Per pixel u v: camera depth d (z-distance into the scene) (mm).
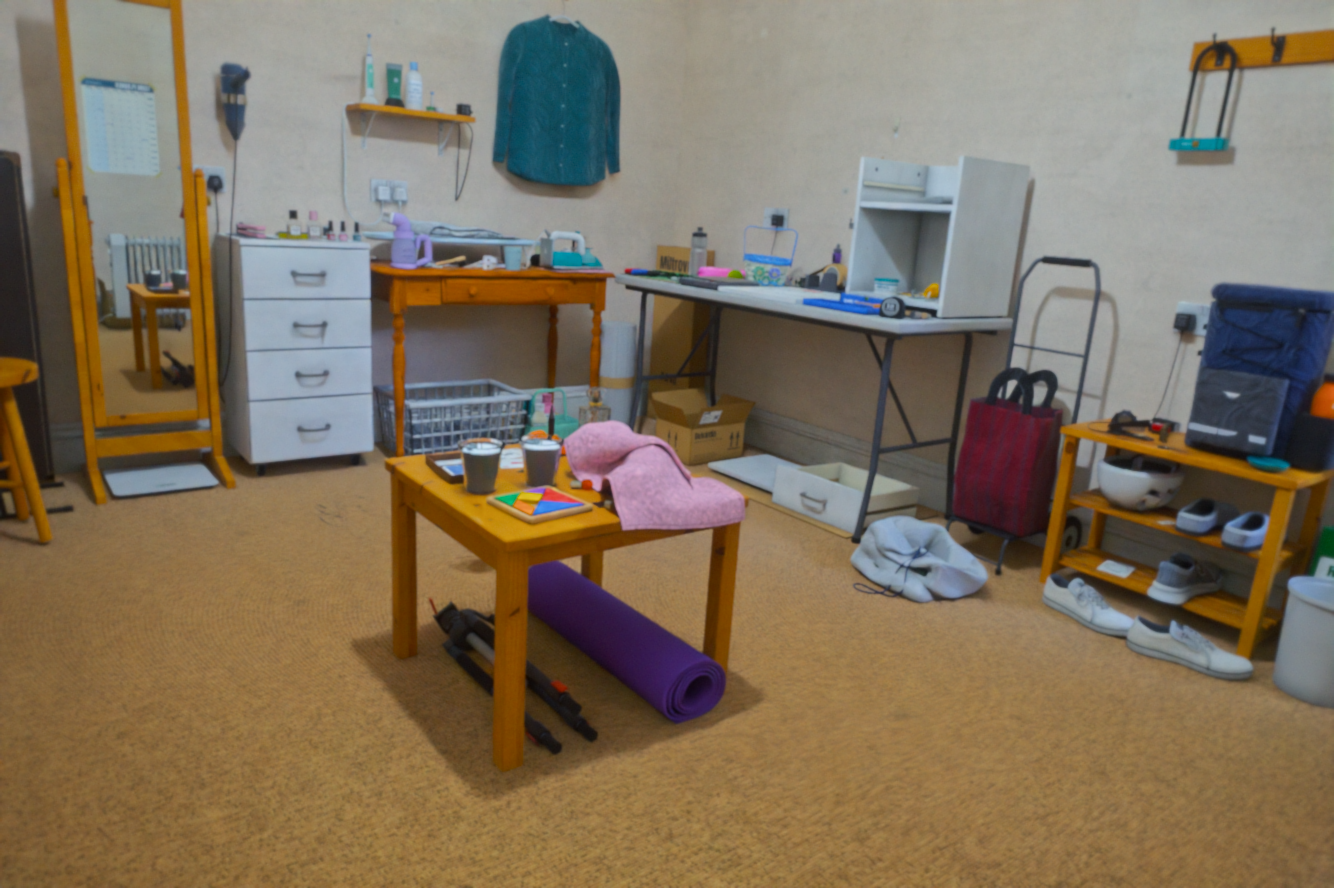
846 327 2861
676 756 1714
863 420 3596
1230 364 2308
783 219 3804
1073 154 2815
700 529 1799
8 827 1410
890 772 1710
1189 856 1532
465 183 3720
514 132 3704
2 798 1474
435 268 3298
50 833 1403
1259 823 1634
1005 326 2983
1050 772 1746
